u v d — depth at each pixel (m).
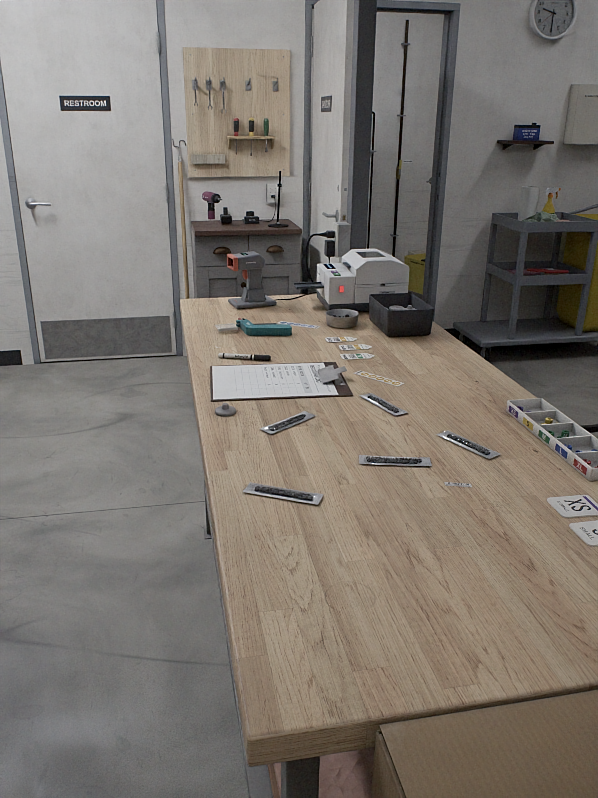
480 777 0.641
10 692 1.894
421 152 6.559
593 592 0.908
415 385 1.609
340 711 0.723
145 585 2.338
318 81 3.917
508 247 4.730
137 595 2.288
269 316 2.154
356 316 2.039
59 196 4.065
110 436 3.422
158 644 2.076
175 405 3.795
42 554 2.496
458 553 0.989
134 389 4.012
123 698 1.880
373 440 1.334
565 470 1.225
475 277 4.766
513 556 0.983
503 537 1.028
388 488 1.161
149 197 4.164
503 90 4.325
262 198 4.294
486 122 4.380
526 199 4.400
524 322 4.815
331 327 2.047
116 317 4.397
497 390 1.584
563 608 0.878
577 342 4.930
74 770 1.669
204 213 4.261
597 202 4.730
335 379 1.594
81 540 2.582
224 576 0.936
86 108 3.915
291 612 0.868
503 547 1.003
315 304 2.297
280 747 0.705
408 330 1.955
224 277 4.034
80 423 3.563
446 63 4.244
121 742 1.746
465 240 4.651
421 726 0.695
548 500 1.123
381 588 0.914
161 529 2.656
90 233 4.176
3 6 3.656
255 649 0.807
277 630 0.838
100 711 1.838
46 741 1.746
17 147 3.924
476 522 1.065
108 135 3.992
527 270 4.393
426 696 0.743
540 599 0.895
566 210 4.709
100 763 1.688
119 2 3.752
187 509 2.793
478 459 1.263
